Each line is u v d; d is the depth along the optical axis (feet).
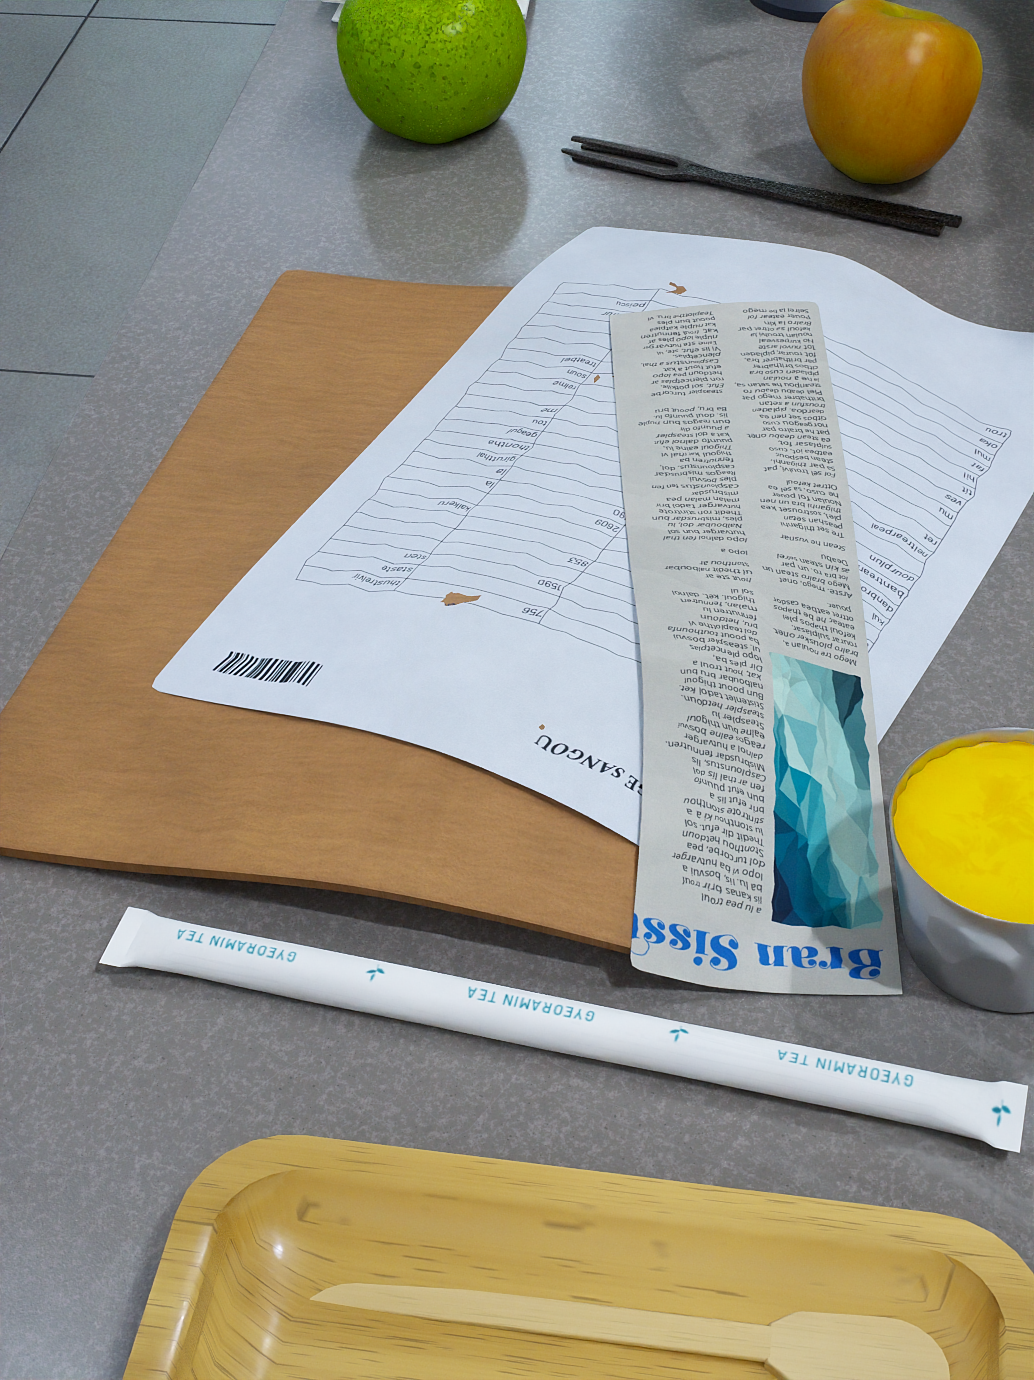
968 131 2.850
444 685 1.993
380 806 1.920
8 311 7.901
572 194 2.780
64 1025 1.851
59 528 2.336
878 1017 1.820
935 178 2.770
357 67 2.790
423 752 1.948
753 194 2.761
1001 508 2.285
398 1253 1.642
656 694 1.973
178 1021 1.849
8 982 1.888
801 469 2.258
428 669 2.013
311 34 3.123
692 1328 1.590
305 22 3.151
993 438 2.372
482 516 2.214
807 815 1.955
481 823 1.896
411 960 1.886
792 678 2.041
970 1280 1.570
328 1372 1.587
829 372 2.377
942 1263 1.579
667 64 3.014
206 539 2.277
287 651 2.095
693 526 2.176
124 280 8.016
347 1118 1.770
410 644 2.048
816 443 2.292
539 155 2.853
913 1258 1.583
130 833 1.967
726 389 2.353
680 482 2.235
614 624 2.051
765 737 1.985
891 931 1.881
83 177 8.562
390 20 2.746
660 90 2.963
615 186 2.789
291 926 1.920
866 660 2.097
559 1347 1.593
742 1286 1.605
